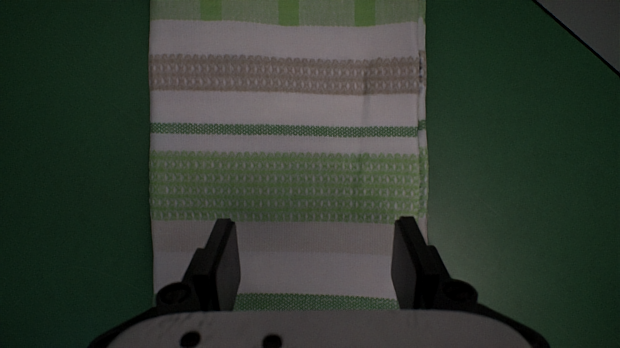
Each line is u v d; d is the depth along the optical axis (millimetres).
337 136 243
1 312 258
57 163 253
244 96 235
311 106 242
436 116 258
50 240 256
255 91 234
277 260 246
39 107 250
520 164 261
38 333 259
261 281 242
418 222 242
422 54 234
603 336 271
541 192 263
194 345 88
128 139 253
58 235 256
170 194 240
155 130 239
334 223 246
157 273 241
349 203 244
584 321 270
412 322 93
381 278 240
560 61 258
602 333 271
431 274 129
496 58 256
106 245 257
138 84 251
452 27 254
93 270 258
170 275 239
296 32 239
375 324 93
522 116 259
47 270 257
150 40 237
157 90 237
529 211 264
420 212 241
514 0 254
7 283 257
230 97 236
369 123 242
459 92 257
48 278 257
